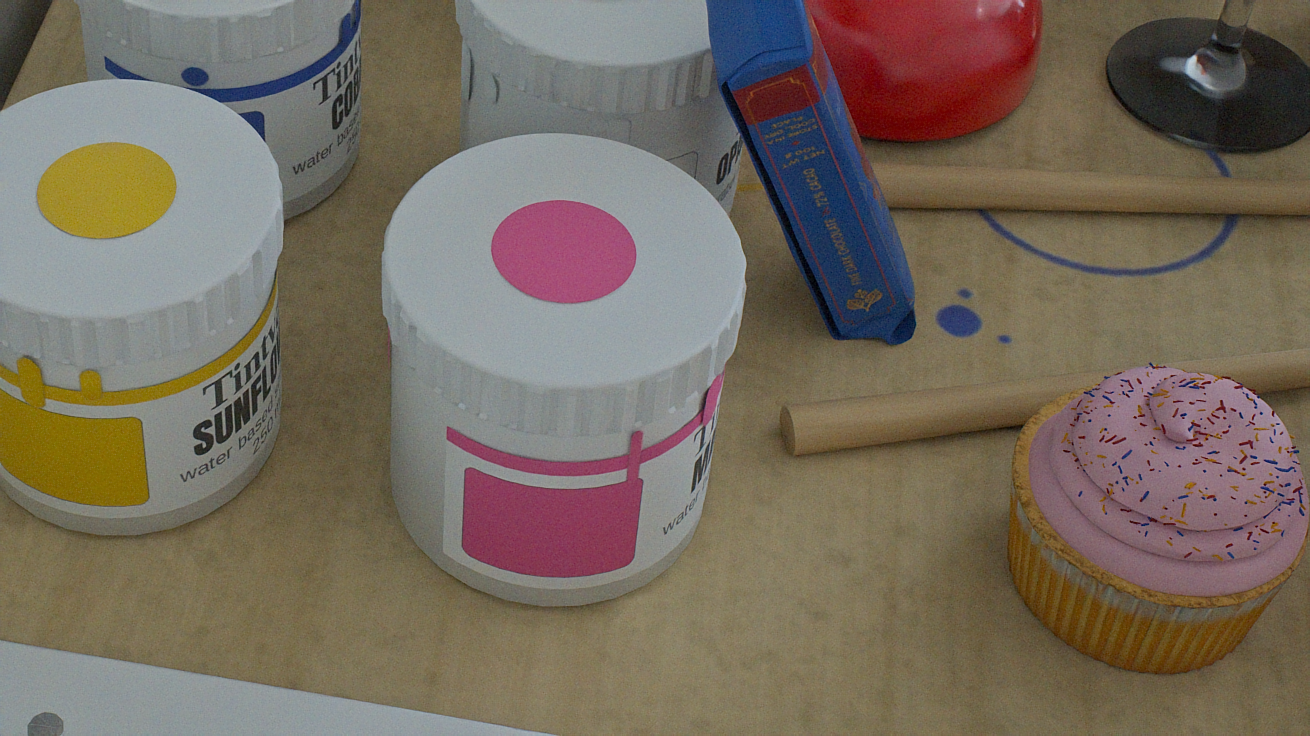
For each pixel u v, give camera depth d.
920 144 0.637
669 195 0.509
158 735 0.478
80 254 0.499
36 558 0.536
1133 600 0.486
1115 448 0.488
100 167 0.519
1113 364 0.574
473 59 0.578
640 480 0.493
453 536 0.515
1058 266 0.600
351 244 0.612
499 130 0.578
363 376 0.576
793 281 0.598
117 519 0.532
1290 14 0.676
